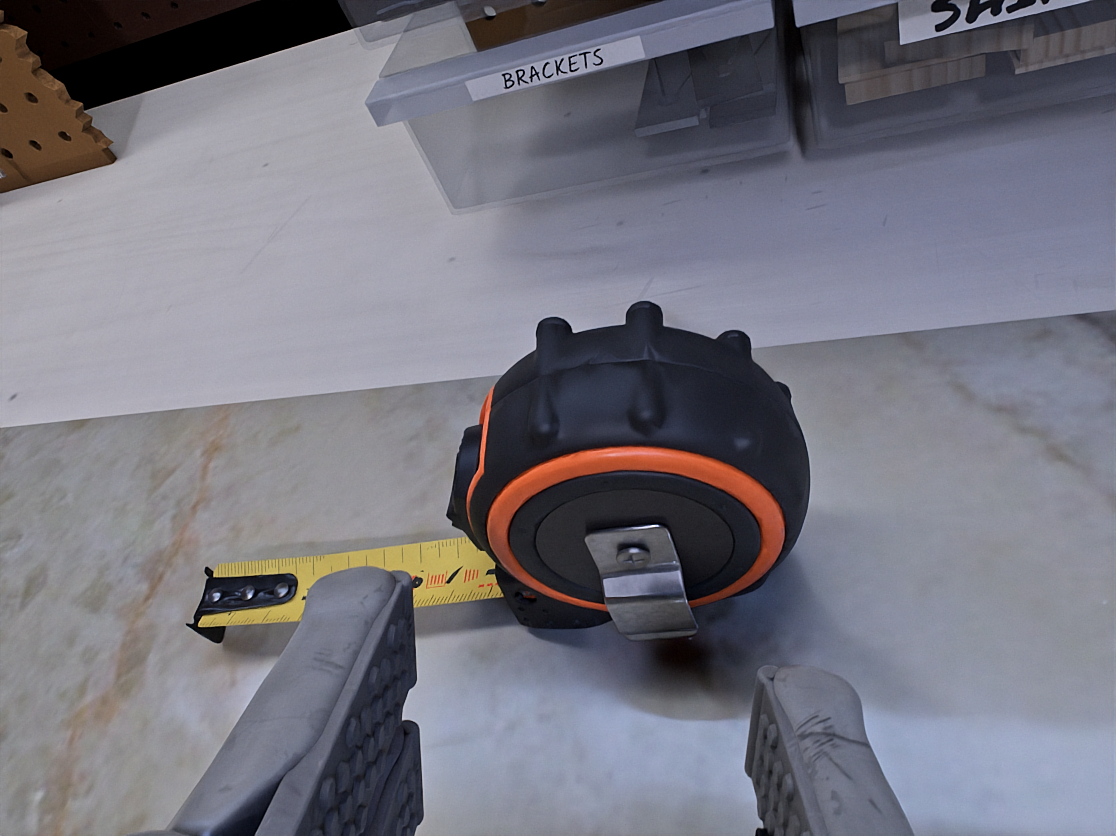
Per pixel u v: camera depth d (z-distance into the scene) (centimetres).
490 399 15.6
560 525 15.3
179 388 31.2
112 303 37.7
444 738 18.2
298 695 8.9
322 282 32.5
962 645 15.8
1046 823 13.6
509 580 17.8
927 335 20.7
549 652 18.7
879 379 20.3
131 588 24.9
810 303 22.8
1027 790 13.9
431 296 29.4
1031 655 15.2
